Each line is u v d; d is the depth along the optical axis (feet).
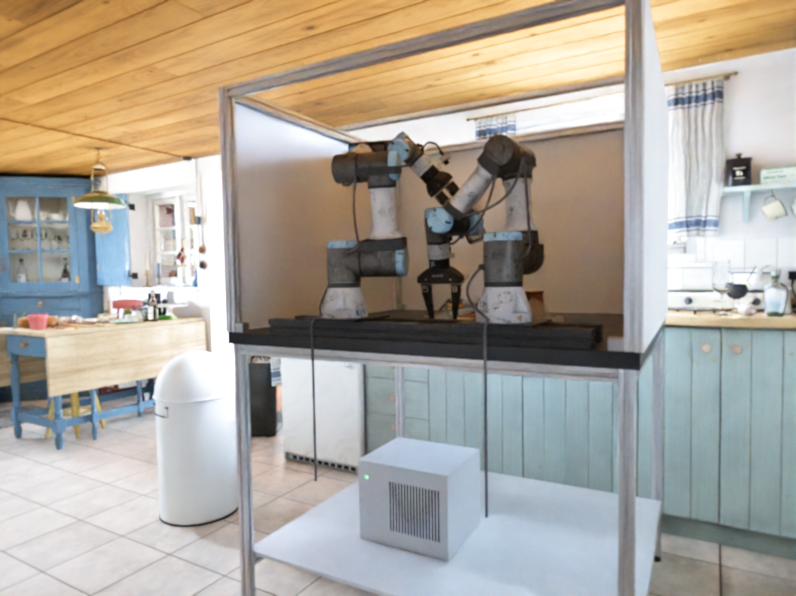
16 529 7.468
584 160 6.645
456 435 8.295
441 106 9.781
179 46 7.061
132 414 13.712
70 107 9.477
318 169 6.357
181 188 14.691
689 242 8.732
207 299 13.809
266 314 5.607
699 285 8.172
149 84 8.421
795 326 5.980
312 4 6.028
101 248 15.668
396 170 4.407
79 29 6.536
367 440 9.153
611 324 5.229
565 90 5.296
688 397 6.654
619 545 3.542
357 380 9.036
